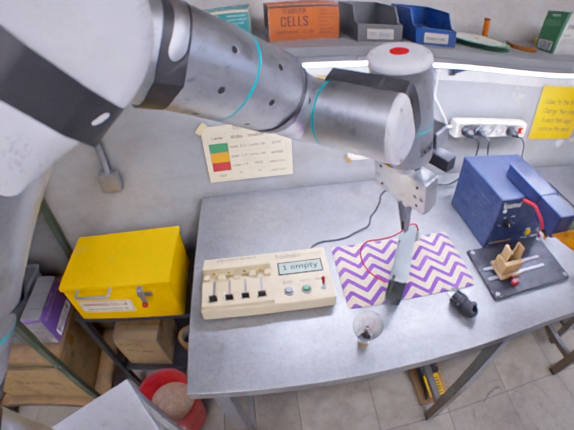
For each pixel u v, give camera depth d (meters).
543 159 1.144
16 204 0.143
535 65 0.632
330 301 0.730
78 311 0.960
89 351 1.300
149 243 1.016
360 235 0.918
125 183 1.007
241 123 0.359
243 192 1.091
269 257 0.817
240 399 1.370
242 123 0.360
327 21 0.623
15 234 0.151
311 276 0.767
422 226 0.932
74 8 0.115
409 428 1.209
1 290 0.152
